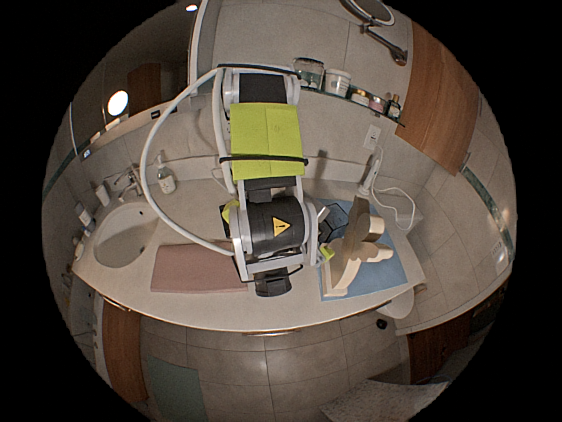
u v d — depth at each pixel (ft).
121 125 0.688
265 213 0.411
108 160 1.159
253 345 2.568
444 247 1.802
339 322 3.054
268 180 0.423
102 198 1.172
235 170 0.383
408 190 2.507
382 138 1.648
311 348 2.589
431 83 0.492
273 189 1.800
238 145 0.373
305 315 0.897
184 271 0.974
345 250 0.865
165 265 0.967
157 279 0.864
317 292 1.021
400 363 1.777
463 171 1.153
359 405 0.801
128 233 1.593
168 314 0.737
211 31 0.432
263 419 0.996
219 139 0.337
